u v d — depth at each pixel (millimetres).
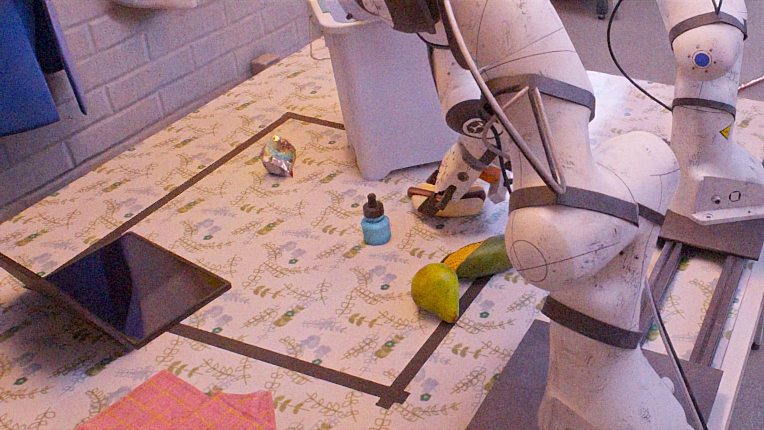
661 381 1050
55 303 1306
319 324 1297
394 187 1639
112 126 1973
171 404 1150
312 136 1806
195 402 1154
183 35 2120
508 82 861
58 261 1416
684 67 1323
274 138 1665
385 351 1250
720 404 1178
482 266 1377
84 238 1474
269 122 1856
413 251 1463
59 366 1208
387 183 1651
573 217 844
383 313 1322
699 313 1339
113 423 1119
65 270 1384
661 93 2027
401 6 914
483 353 1251
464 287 1382
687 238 1453
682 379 1041
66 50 1674
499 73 871
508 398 1128
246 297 1348
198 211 1553
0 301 1326
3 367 1204
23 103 1631
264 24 2386
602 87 2049
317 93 1985
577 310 957
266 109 1909
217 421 1121
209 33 2199
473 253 1374
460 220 1547
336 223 1530
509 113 882
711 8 1311
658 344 1276
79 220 1520
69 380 1186
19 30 1575
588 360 982
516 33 860
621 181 903
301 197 1601
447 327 1297
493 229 1525
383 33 1514
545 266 838
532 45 864
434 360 1236
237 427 1111
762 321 2247
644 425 994
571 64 888
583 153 869
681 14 1321
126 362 1218
